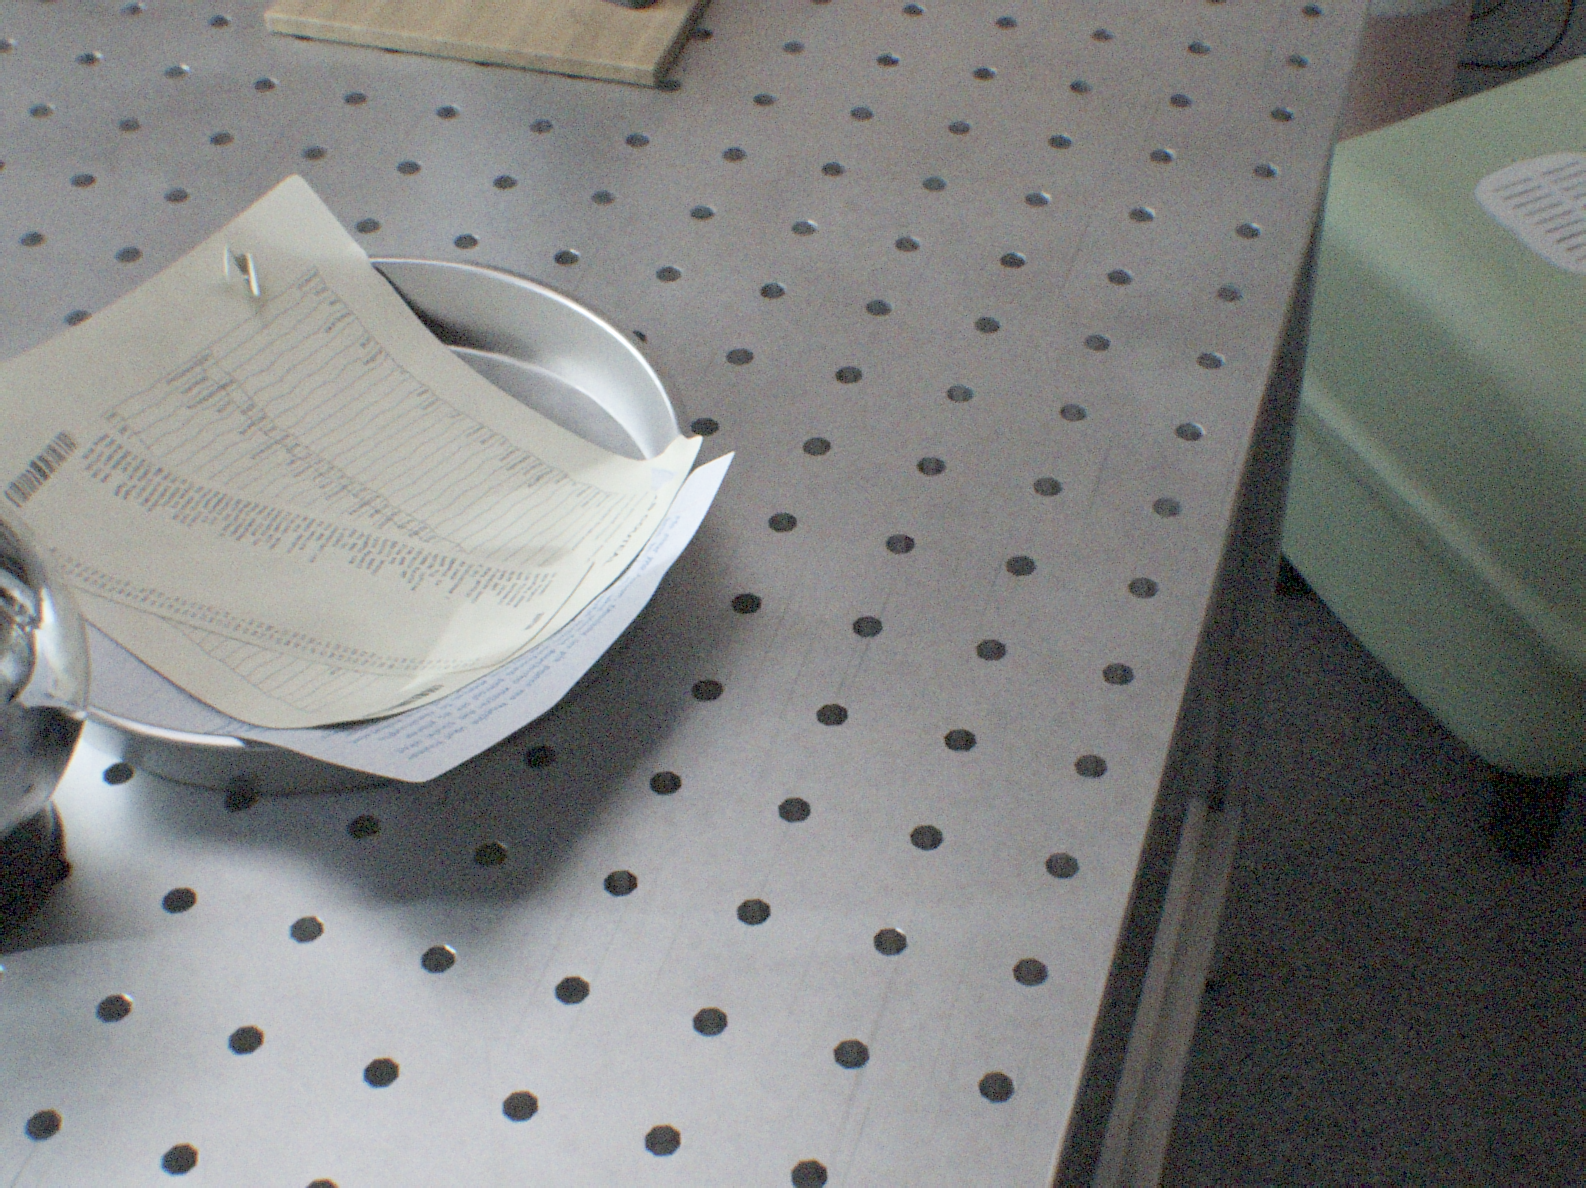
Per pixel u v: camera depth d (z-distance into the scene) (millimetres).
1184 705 1020
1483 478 1849
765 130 1279
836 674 1005
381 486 1090
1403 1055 1919
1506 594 1856
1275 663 2216
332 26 1341
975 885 927
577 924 919
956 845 941
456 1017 891
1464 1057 1916
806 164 1256
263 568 1055
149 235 1229
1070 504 1073
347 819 958
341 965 909
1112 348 1147
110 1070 879
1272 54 1315
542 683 936
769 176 1250
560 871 937
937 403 1122
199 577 1052
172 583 1050
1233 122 1272
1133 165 1248
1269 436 1581
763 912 929
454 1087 870
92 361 1101
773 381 1137
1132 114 1280
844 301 1177
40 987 905
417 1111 863
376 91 1314
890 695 996
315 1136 857
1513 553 1846
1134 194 1231
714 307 1176
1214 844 1786
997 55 1322
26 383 1080
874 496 1080
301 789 964
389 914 925
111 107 1310
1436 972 1973
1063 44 1328
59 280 1205
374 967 908
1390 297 1881
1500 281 1818
